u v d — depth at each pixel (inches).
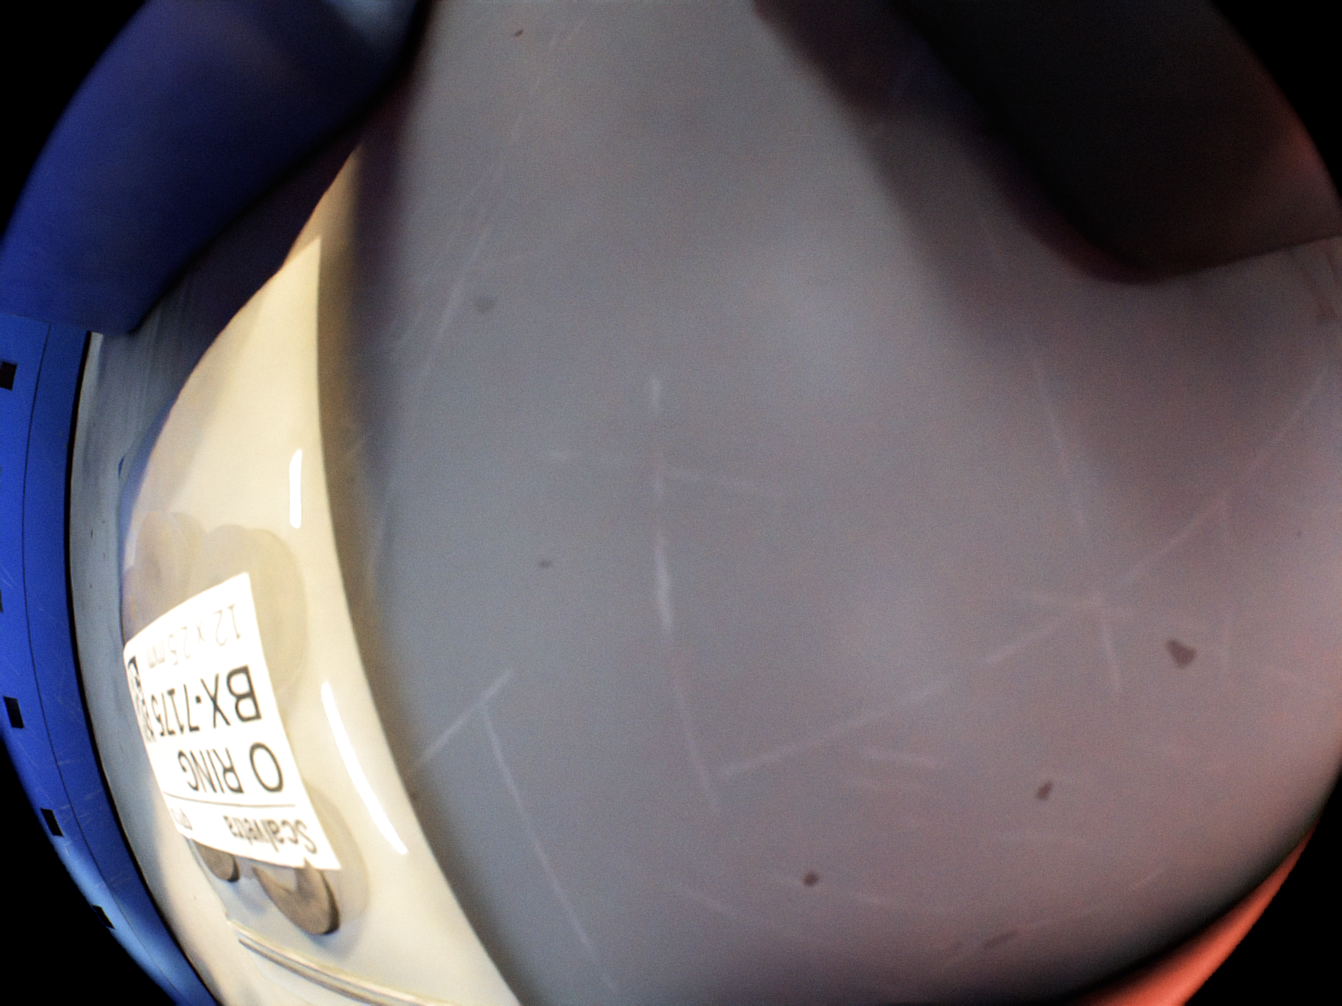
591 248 1.98
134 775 2.97
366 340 2.27
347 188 2.55
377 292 2.30
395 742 1.97
